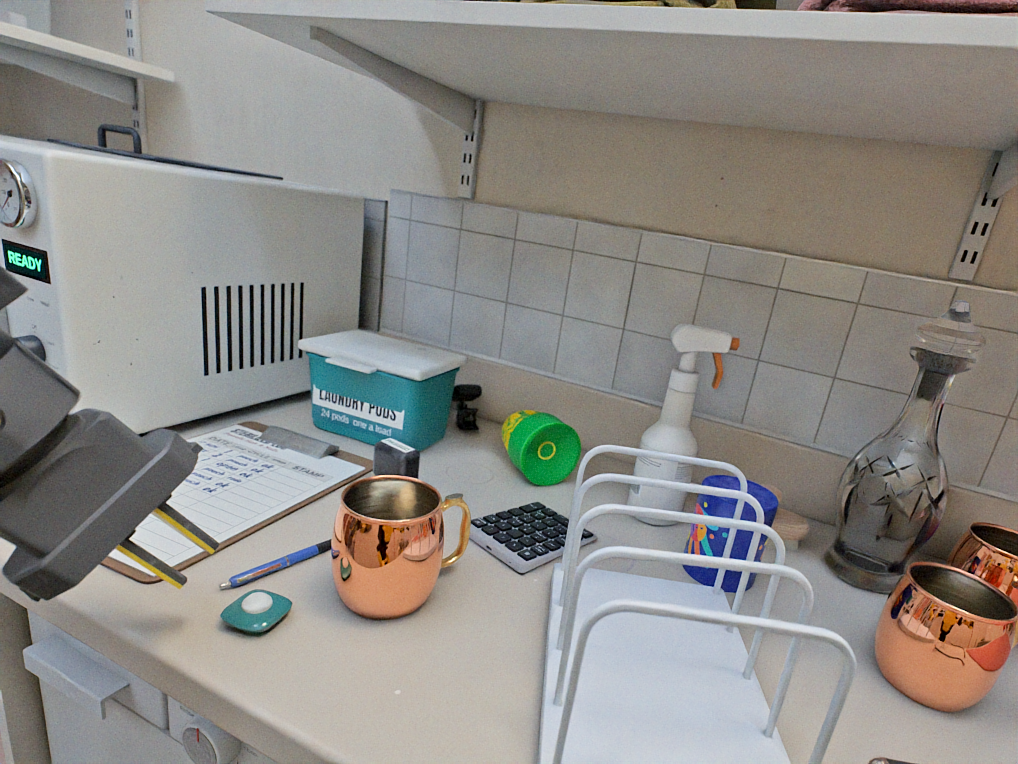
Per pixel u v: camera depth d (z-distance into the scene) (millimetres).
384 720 405
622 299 875
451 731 405
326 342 822
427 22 529
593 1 521
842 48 423
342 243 955
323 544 575
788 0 715
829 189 744
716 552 611
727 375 839
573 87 693
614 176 847
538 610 545
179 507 601
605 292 883
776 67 491
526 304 940
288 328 900
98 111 1243
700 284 825
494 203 932
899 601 510
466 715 420
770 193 772
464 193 933
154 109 1178
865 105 562
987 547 600
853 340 764
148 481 380
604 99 731
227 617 457
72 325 634
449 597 543
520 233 916
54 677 572
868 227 736
